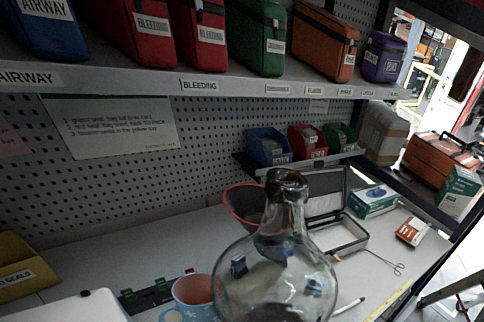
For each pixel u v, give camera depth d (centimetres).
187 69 48.0
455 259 282.6
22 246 55.5
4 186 52.3
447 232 123.8
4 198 53.4
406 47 88.7
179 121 67.6
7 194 53.4
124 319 44.8
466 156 138.2
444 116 419.0
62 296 55.9
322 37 67.7
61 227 63.8
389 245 104.8
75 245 63.7
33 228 60.0
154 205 77.0
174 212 89.3
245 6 49.9
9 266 48.5
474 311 238.6
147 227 73.6
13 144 49.6
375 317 79.5
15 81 32.7
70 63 36.7
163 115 64.0
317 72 74.9
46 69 33.9
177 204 82.1
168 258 69.6
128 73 39.7
